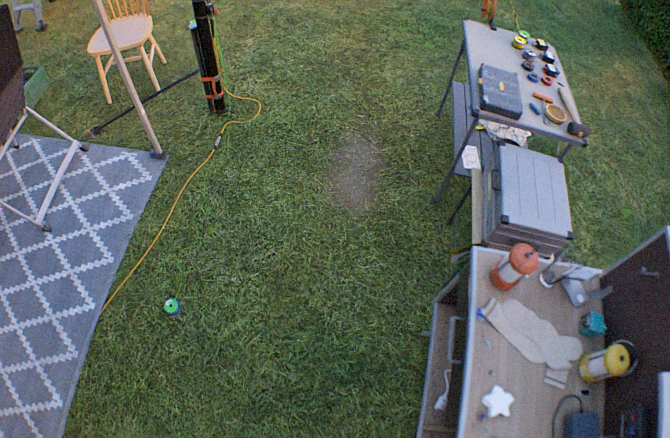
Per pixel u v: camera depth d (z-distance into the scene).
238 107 2.312
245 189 2.026
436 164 2.161
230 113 2.310
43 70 2.373
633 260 0.873
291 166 2.120
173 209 1.959
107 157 2.122
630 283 0.867
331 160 2.135
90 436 1.355
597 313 0.912
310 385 1.552
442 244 1.896
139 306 1.689
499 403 0.839
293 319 1.698
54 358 1.513
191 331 1.629
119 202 1.964
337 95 2.371
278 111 2.318
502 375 0.891
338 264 1.824
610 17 3.560
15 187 1.997
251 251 1.858
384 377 1.566
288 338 1.650
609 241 1.947
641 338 0.762
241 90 2.413
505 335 0.944
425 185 2.088
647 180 2.218
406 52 2.693
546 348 0.920
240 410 1.484
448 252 1.888
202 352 1.602
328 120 2.304
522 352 0.919
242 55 2.610
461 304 1.108
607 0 3.823
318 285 1.784
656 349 0.690
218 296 1.724
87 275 1.742
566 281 1.017
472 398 0.863
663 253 0.746
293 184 2.061
